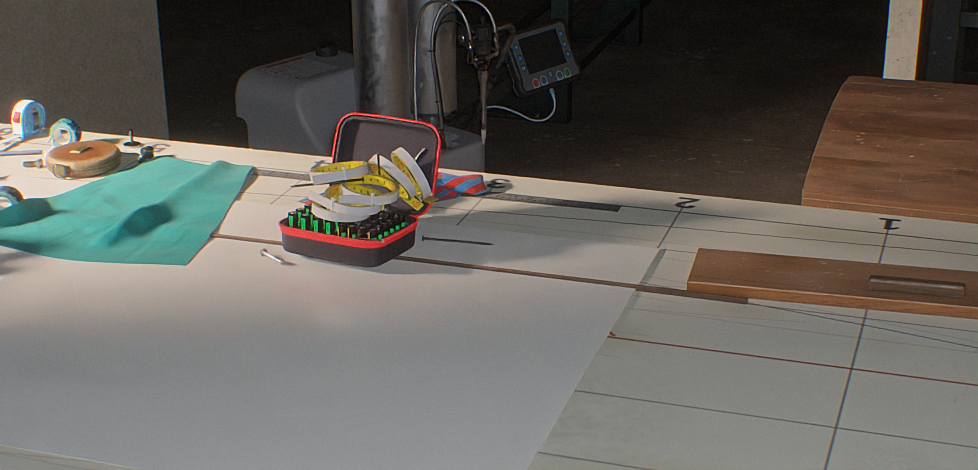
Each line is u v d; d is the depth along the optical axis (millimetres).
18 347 1933
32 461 1682
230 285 2104
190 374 1862
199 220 2322
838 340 1941
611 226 2300
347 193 2150
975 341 1935
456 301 2050
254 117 4623
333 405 1787
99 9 4822
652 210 2359
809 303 2040
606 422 1752
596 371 1868
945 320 1992
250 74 4644
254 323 1992
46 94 4745
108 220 2314
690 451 1691
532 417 1757
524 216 2340
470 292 2076
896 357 1896
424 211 2232
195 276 2133
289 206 2377
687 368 1874
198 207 2372
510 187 2456
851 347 1922
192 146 2654
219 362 1891
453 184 2419
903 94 3001
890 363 1882
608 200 2399
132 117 5021
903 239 2244
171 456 1683
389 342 1938
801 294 2038
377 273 2137
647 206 2374
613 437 1721
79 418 1764
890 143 2733
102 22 4842
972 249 2208
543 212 2355
